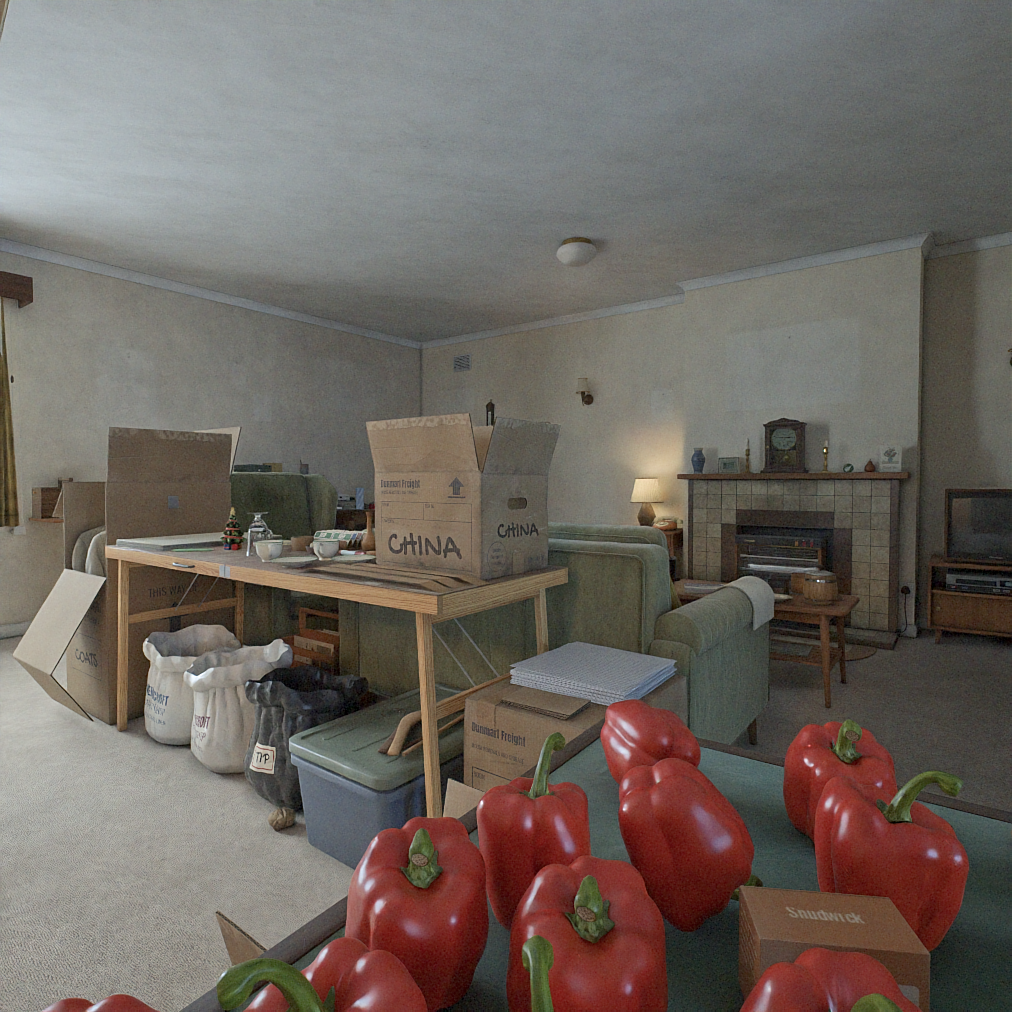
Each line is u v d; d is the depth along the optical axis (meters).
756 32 2.099
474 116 2.581
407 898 0.335
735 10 2.001
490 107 2.519
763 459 4.451
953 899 0.384
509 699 1.373
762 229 3.751
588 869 0.342
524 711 1.334
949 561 3.765
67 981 1.239
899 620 3.978
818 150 2.852
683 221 3.633
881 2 1.968
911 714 2.641
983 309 3.921
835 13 2.014
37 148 2.824
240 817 1.842
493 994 0.371
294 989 0.253
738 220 3.620
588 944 0.310
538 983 0.241
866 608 3.971
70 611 2.542
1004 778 2.074
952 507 3.703
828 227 3.723
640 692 1.406
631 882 0.337
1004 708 2.708
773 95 2.444
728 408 4.590
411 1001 0.260
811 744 0.529
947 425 4.046
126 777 2.091
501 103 2.492
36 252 4.033
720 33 2.104
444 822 0.390
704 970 0.388
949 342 4.029
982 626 3.625
